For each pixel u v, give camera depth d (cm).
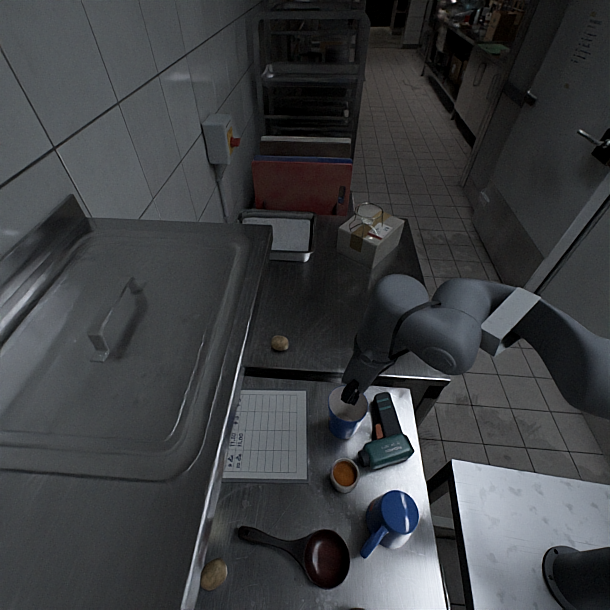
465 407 174.1
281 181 150.4
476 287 43.9
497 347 40.4
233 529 66.4
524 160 217.7
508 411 172.4
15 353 34.6
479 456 157.3
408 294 42.7
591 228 171.4
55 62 45.8
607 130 151.1
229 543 64.9
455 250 264.0
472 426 167.1
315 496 70.3
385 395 82.3
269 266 118.4
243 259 44.1
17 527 24.2
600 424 159.8
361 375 54.2
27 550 23.2
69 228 49.2
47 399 31.0
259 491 71.1
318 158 146.8
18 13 40.0
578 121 173.1
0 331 36.1
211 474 26.5
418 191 328.3
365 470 73.7
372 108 499.2
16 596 21.6
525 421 168.7
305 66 180.5
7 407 30.5
